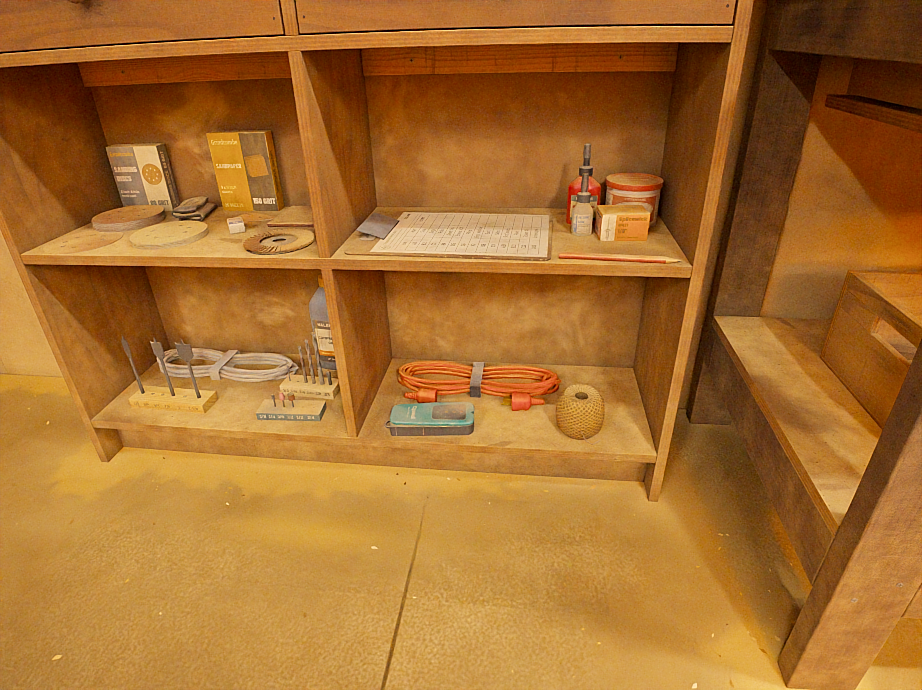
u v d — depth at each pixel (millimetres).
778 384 851
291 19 684
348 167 906
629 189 896
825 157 951
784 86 860
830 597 611
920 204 968
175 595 846
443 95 972
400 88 974
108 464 1117
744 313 1055
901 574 579
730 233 985
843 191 974
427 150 1021
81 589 856
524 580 861
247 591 852
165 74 988
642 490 1024
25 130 899
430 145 1016
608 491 1024
